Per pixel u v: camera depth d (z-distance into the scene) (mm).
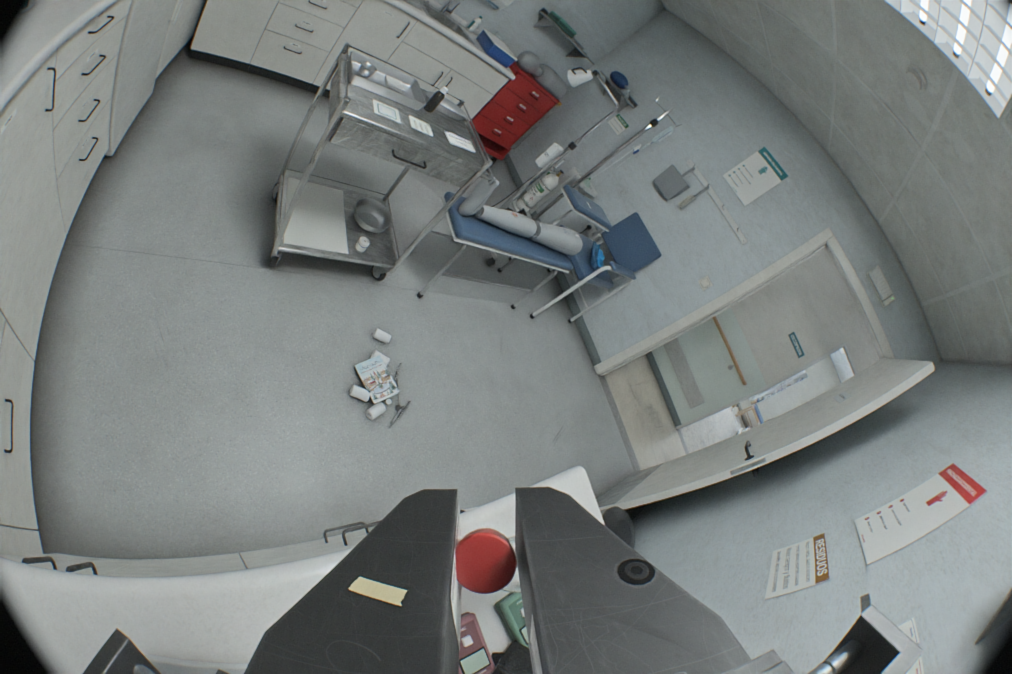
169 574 313
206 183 1154
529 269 2881
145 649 89
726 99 2165
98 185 684
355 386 1314
